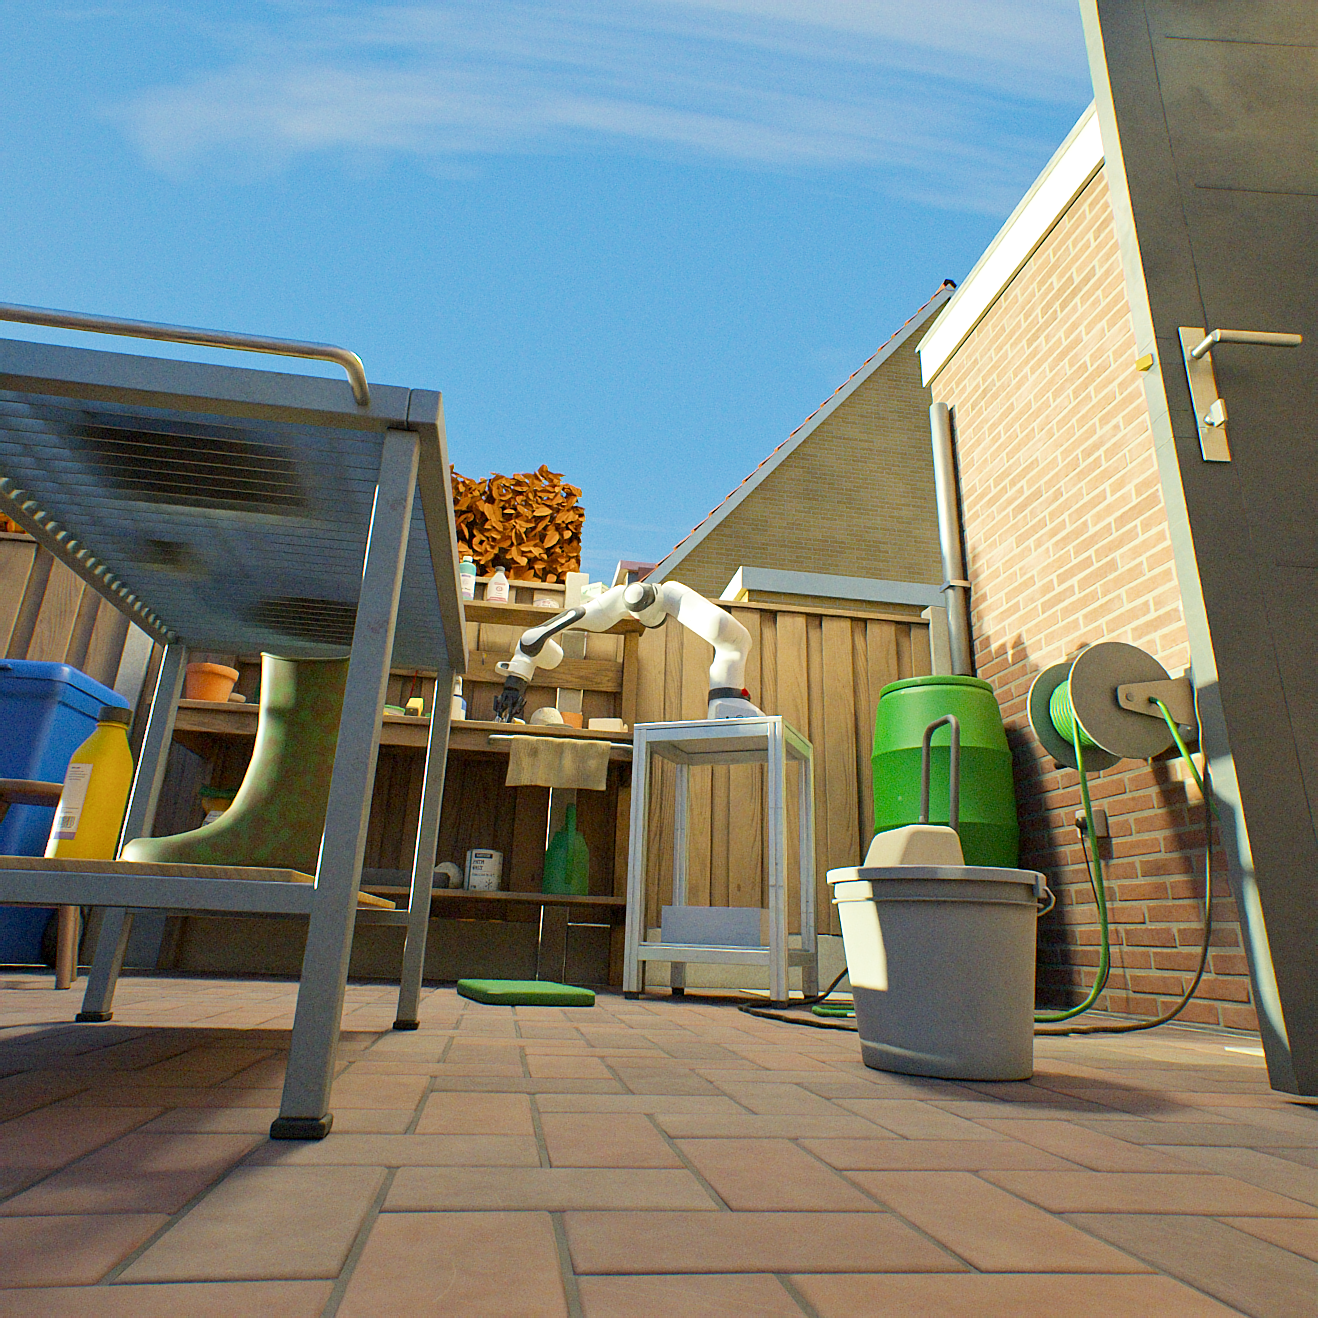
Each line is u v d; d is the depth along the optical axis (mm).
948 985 1154
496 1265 435
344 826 755
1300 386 1405
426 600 1393
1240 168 1554
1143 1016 2542
